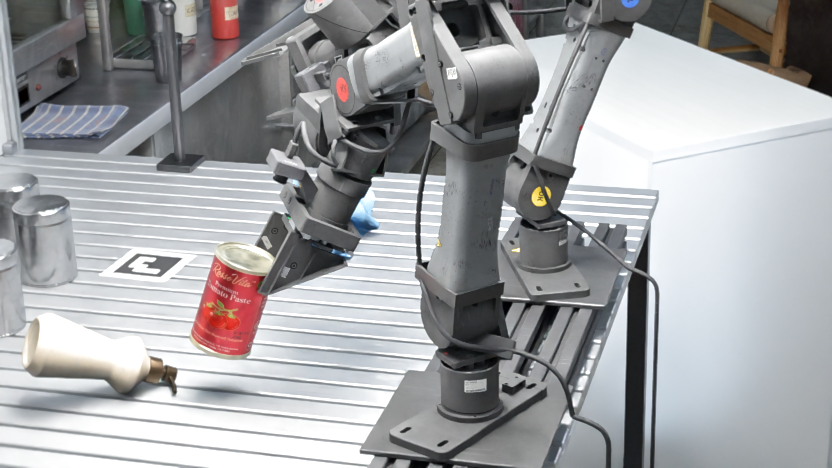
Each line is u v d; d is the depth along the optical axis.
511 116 1.541
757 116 2.861
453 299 1.611
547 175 1.977
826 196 2.903
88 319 2.065
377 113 1.766
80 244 2.316
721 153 2.767
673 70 3.152
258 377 1.905
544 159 1.961
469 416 1.659
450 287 1.612
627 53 3.278
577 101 1.961
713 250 2.830
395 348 1.960
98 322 2.055
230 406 1.830
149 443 1.753
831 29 4.581
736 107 2.915
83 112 3.103
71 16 3.164
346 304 2.088
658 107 2.927
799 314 2.968
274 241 1.840
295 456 1.722
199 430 1.778
